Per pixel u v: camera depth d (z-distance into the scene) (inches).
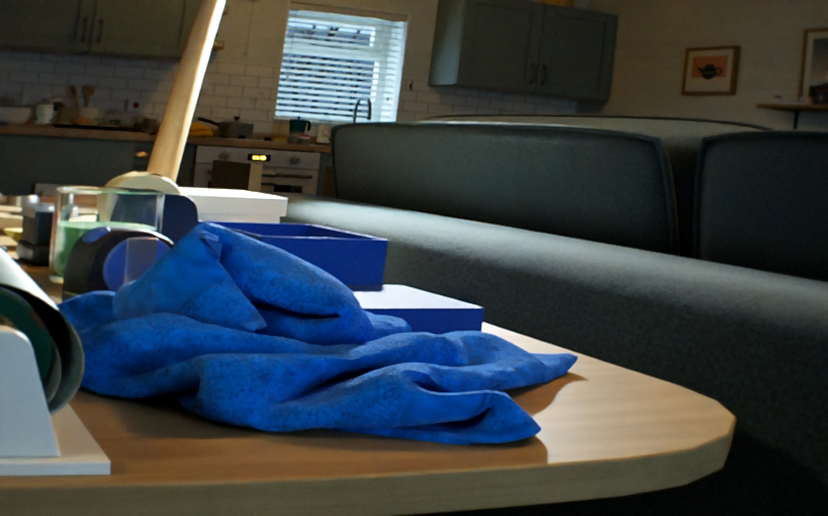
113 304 21.23
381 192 59.13
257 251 20.86
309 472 15.16
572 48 247.04
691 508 26.81
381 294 29.89
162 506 14.11
